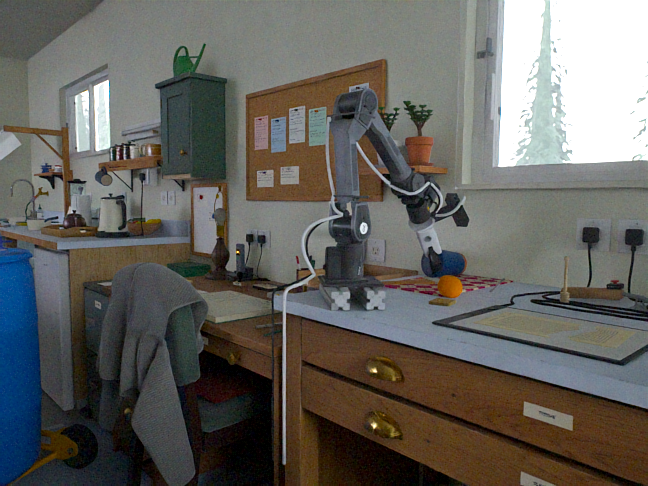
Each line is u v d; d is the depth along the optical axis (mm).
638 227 1244
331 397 1140
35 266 2839
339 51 1977
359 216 1154
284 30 2217
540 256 1436
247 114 2418
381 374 991
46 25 4266
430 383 937
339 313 1063
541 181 1473
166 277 1487
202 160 2525
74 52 4255
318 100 2057
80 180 4311
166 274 1502
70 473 2074
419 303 1165
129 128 3400
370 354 1045
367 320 1005
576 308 1095
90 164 4110
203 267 2643
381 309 1091
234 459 2100
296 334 1220
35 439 1942
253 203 2457
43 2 3766
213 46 2649
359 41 1898
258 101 2358
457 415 898
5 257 1782
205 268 2651
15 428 1825
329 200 2031
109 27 3668
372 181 1865
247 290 2109
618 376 685
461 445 895
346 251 1170
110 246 2635
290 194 2220
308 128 2110
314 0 2066
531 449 811
